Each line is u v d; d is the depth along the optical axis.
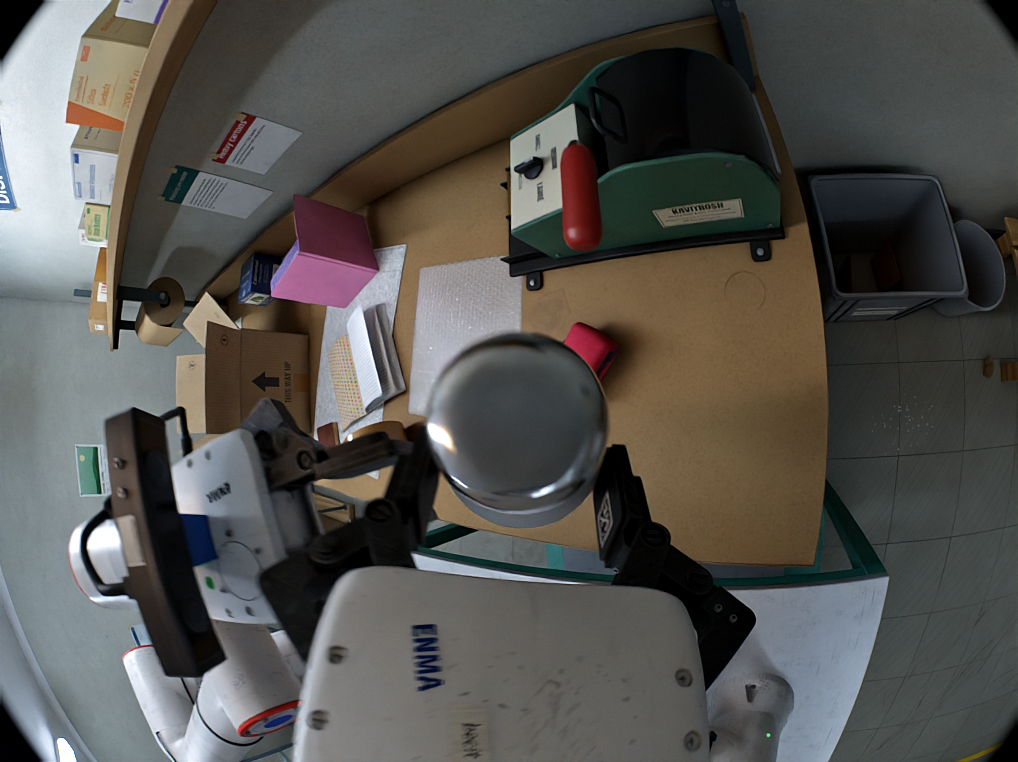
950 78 0.218
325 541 0.113
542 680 0.074
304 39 0.396
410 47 0.467
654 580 0.109
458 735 0.060
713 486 0.505
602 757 0.057
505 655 0.079
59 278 0.908
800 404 0.443
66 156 0.358
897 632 0.782
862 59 0.319
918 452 0.853
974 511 0.666
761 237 0.461
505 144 0.716
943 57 0.189
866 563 0.383
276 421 0.183
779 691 0.362
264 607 0.150
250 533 0.157
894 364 0.924
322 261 0.783
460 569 0.712
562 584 0.101
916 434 0.863
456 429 0.087
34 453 0.980
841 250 1.006
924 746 0.452
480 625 0.086
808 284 0.435
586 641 0.084
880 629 0.833
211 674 0.192
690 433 0.527
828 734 0.310
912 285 0.765
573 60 0.485
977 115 0.241
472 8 0.396
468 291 0.751
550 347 0.091
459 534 1.011
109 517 0.159
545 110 0.621
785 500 0.446
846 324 1.030
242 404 0.893
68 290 1.068
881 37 0.248
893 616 0.812
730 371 0.499
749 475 0.478
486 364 0.090
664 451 0.547
